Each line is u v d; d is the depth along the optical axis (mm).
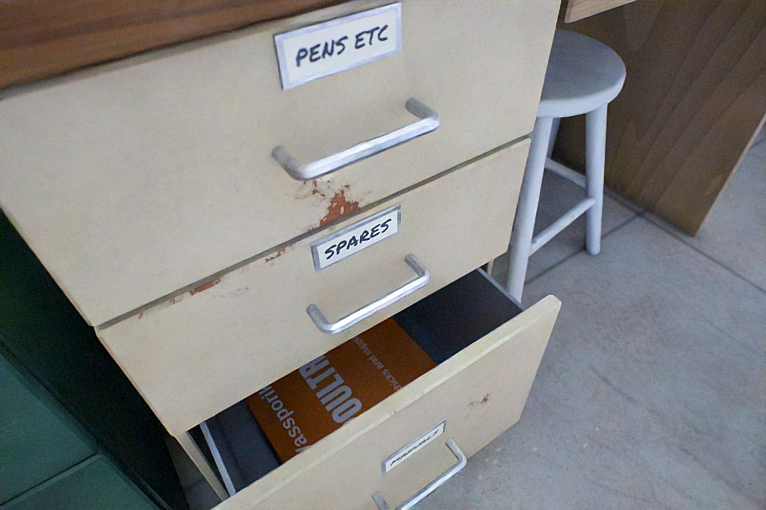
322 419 723
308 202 374
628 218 1208
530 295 1045
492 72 405
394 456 536
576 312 1011
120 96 256
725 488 766
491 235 561
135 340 357
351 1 302
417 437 547
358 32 310
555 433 833
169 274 340
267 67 292
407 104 370
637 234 1168
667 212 1184
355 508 570
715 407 860
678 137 1086
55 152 254
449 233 509
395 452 536
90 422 474
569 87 755
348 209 403
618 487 771
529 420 851
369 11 307
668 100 1070
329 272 436
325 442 452
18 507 446
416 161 416
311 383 764
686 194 1125
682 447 812
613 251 1131
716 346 947
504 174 503
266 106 307
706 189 1082
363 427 461
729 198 1253
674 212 1169
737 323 983
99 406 534
